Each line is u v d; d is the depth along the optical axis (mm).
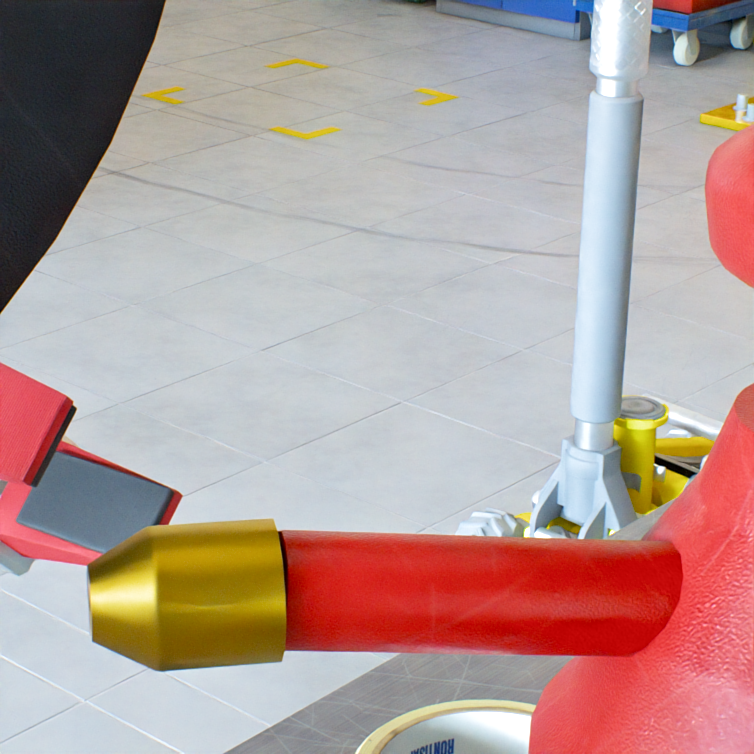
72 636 2477
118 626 257
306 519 2788
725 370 3334
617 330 2324
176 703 2341
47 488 376
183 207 4064
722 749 263
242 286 3646
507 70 5187
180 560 257
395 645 266
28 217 297
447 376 3279
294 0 5904
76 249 3809
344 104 4835
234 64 5170
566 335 3462
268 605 258
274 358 3331
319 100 4863
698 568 271
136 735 2277
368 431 3069
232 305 3554
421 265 3777
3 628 2490
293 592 260
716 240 262
